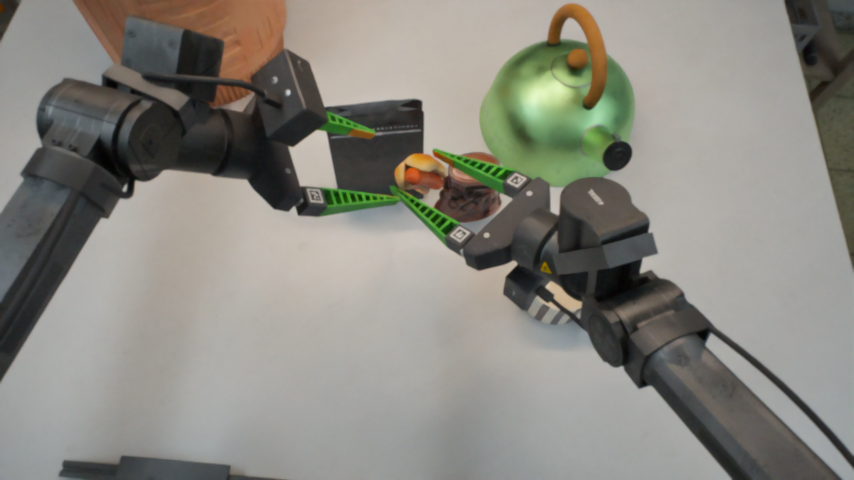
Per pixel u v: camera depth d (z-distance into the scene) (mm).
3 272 348
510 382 791
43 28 1050
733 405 403
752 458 374
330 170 931
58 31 1048
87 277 847
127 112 389
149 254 864
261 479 716
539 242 547
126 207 897
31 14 1064
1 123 960
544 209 574
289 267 859
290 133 488
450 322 826
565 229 495
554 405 779
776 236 893
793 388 794
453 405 777
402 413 772
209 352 803
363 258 866
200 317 824
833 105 1924
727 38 1065
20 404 769
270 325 820
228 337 812
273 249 871
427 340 814
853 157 1836
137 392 778
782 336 825
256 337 813
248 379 788
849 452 358
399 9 1084
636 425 770
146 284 844
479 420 769
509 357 806
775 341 821
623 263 457
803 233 895
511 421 769
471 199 825
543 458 750
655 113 989
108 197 390
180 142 467
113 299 833
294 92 473
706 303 844
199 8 787
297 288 845
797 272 867
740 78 1025
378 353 806
